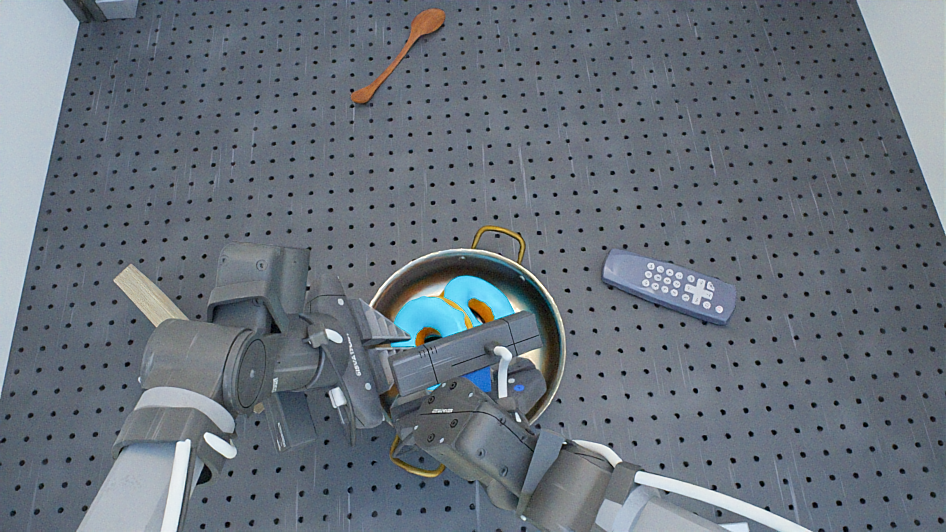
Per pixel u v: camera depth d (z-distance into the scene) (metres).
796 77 0.911
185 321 0.424
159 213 0.838
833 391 0.743
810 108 0.894
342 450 0.723
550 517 0.427
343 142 0.876
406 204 0.840
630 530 0.405
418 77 0.916
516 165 0.860
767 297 0.787
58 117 0.895
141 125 0.890
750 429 0.728
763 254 0.809
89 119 0.895
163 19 0.961
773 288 0.792
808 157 0.862
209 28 0.954
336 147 0.873
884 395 0.741
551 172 0.856
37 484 0.711
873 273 0.798
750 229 0.822
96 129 0.888
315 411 0.740
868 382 0.747
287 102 0.902
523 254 0.761
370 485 0.709
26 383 0.754
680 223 0.826
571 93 0.904
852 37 0.938
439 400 0.495
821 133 0.876
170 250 0.818
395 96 0.904
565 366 0.757
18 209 0.802
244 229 0.828
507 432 0.458
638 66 0.920
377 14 0.961
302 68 0.924
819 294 0.788
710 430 0.728
